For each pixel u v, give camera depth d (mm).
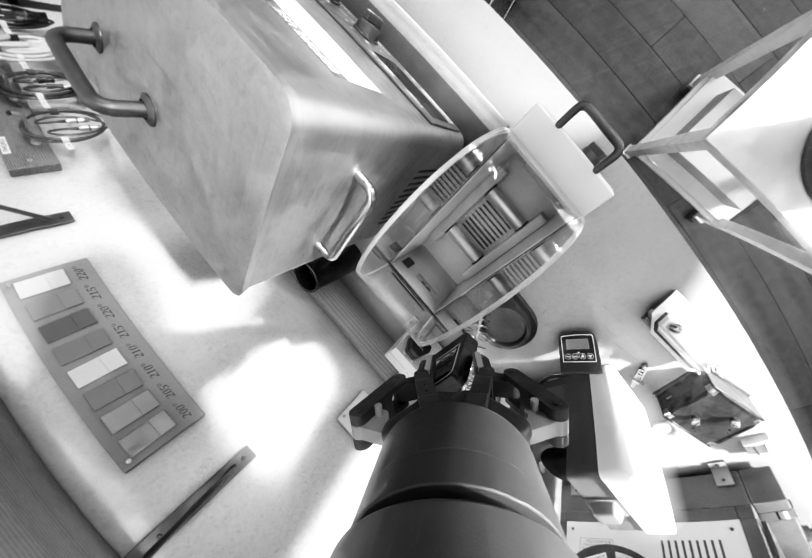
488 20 308
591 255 373
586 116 307
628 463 263
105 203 425
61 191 385
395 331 654
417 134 208
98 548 223
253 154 124
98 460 282
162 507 299
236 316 483
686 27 702
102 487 272
